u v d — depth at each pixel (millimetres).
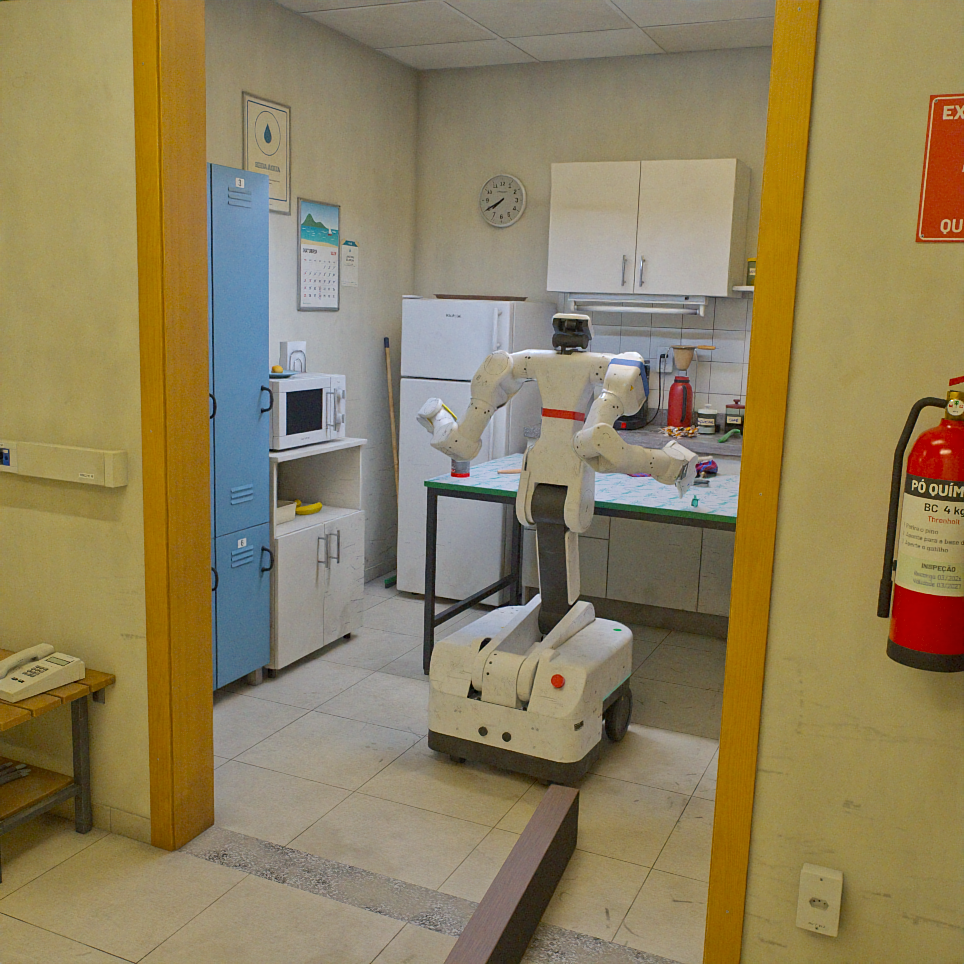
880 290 1782
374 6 4123
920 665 1697
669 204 4489
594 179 4611
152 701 2614
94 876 2539
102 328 2525
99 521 2619
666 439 4447
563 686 3026
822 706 1924
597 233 4640
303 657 4140
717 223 4416
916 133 1725
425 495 4867
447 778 3128
